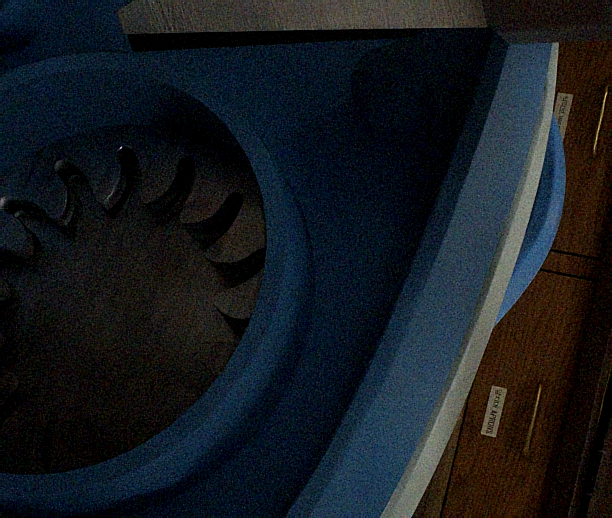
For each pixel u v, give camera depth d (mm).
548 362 2854
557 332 2858
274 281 123
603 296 2798
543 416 2840
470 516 2859
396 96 130
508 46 126
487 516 2847
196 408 120
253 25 121
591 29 97
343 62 141
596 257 2855
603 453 2788
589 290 2848
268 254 124
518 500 2830
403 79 130
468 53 138
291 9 117
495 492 2849
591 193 2879
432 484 2905
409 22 110
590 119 2905
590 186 2882
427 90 132
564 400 2830
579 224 2878
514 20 100
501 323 2902
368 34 117
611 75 2904
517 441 2850
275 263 123
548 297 2876
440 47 139
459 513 2868
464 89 136
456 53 138
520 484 2834
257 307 122
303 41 121
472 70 137
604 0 95
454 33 139
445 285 123
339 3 113
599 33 98
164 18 128
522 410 2857
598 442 2824
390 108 130
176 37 130
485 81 125
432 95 135
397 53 131
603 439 2816
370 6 112
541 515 2808
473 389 2901
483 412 2885
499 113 126
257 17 120
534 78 134
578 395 2784
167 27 128
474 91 136
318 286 132
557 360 2848
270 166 127
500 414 2872
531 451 2837
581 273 2862
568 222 2887
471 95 136
